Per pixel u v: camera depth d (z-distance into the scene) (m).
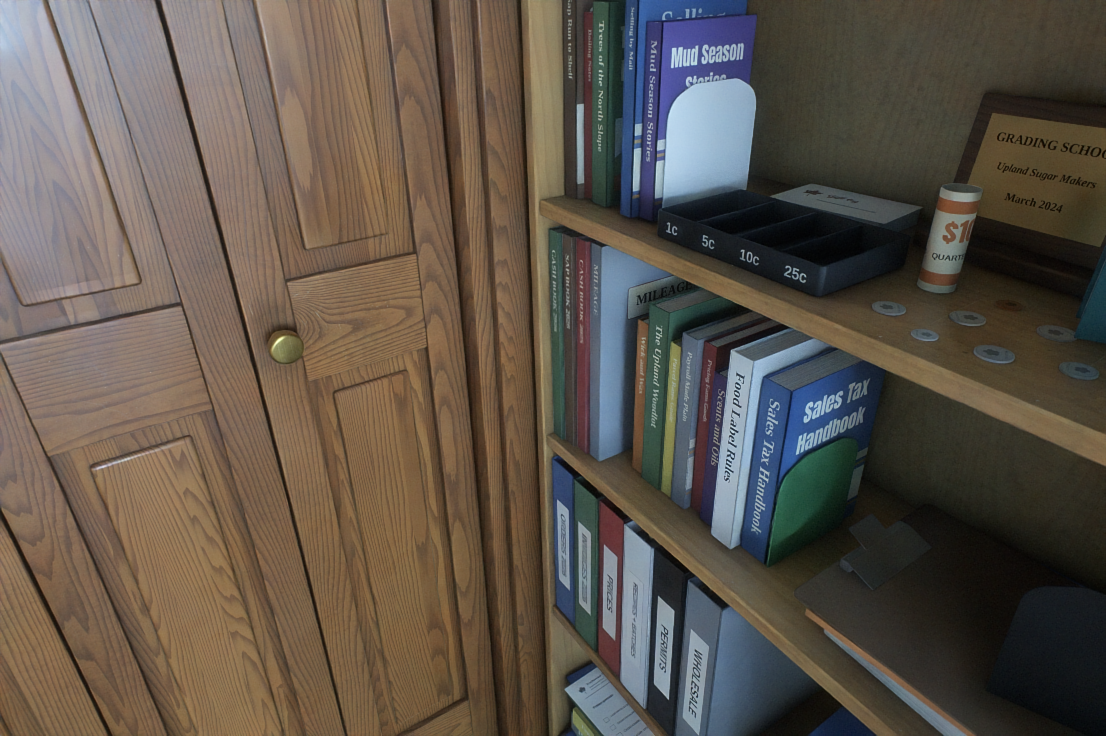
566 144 0.842
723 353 0.765
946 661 0.635
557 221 0.838
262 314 0.818
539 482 1.079
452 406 1.017
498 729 1.398
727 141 0.780
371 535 1.035
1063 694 0.572
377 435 0.972
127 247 0.723
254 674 1.019
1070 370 0.480
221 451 0.868
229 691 1.007
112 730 0.927
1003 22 0.654
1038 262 0.607
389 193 0.854
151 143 0.695
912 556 0.741
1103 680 0.550
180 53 0.680
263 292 0.808
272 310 0.822
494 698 1.341
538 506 1.122
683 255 0.687
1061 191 0.602
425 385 0.991
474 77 0.807
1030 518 0.761
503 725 1.361
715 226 0.707
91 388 0.753
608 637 1.055
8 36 0.615
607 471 0.946
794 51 0.836
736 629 0.825
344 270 0.851
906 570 0.728
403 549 1.079
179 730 0.996
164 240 0.734
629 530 0.911
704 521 0.858
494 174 0.850
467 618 1.213
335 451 0.954
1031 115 0.615
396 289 0.897
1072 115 0.590
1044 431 0.445
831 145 0.830
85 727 0.904
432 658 1.210
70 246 0.696
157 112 0.688
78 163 0.674
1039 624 0.559
